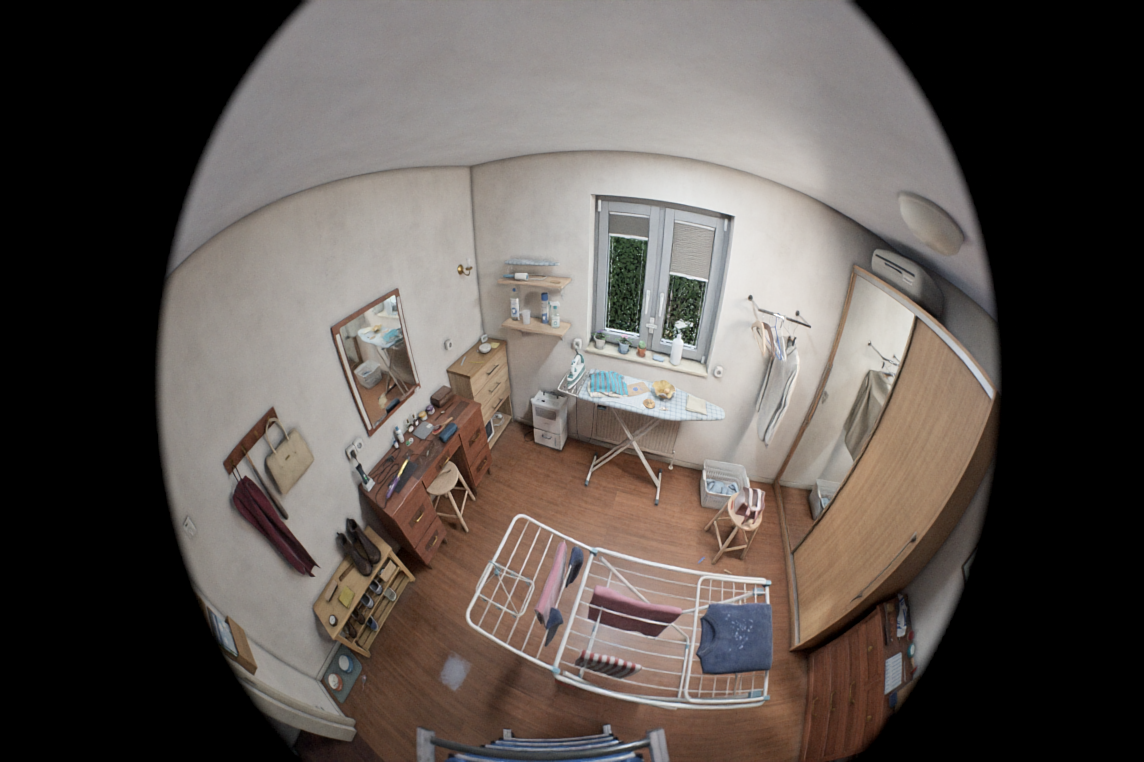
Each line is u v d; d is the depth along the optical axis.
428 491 1.818
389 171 1.226
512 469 2.622
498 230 2.177
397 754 0.522
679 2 0.176
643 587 1.746
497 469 2.610
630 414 2.490
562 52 0.386
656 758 0.321
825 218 1.222
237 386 0.523
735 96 0.443
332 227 0.969
